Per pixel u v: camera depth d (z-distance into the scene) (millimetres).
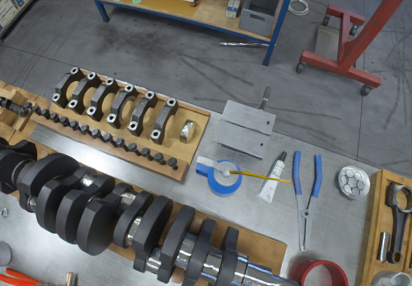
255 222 498
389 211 490
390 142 1486
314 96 1615
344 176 534
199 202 513
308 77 1677
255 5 1603
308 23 1899
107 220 381
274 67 1707
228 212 506
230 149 555
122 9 1950
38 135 572
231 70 1692
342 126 1527
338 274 425
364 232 487
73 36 1832
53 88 1631
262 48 1776
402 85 1675
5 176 380
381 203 487
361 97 1620
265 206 511
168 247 317
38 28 1888
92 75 590
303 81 1662
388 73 1716
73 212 347
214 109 1567
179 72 1682
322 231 490
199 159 421
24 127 788
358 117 1556
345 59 1393
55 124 529
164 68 1695
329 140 1487
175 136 563
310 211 499
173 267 377
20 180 384
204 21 1544
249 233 469
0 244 438
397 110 1585
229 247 360
